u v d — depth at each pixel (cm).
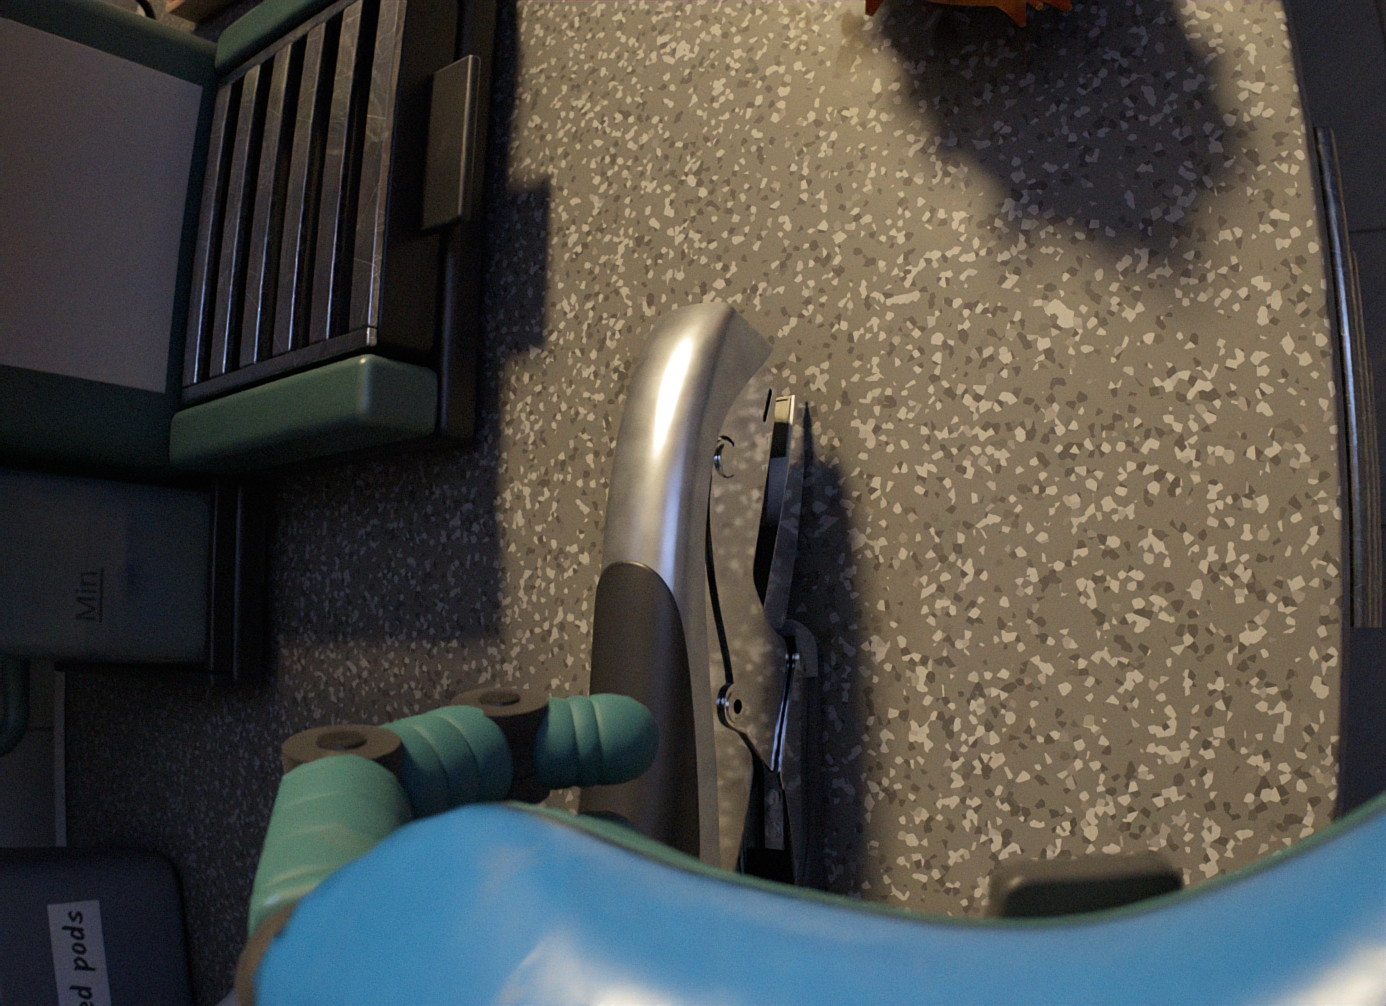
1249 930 5.2
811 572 28.6
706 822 23.6
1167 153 23.6
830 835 27.5
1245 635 21.9
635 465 24.4
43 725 55.2
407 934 7.5
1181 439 23.1
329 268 34.0
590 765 16.0
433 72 34.9
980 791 25.2
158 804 48.5
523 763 15.7
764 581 27.0
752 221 30.6
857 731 27.3
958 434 26.4
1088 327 24.6
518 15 37.7
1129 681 23.4
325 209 34.6
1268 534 21.8
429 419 33.9
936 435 26.8
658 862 7.8
